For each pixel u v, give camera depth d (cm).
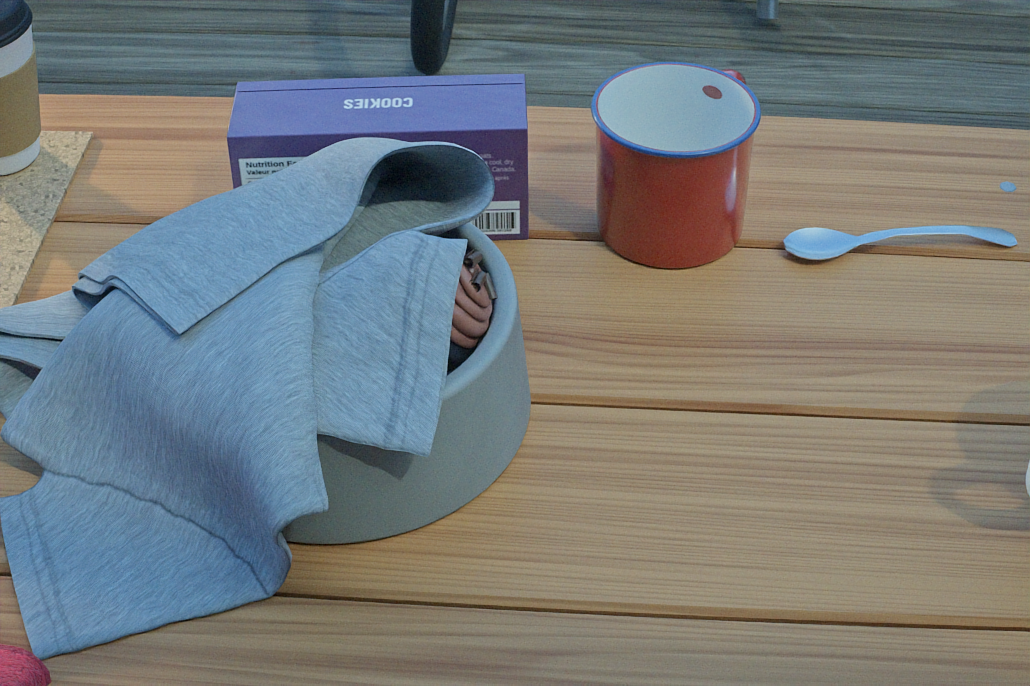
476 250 83.2
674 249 91.9
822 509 79.6
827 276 92.5
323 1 265.0
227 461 73.1
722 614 75.2
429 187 85.9
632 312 90.4
